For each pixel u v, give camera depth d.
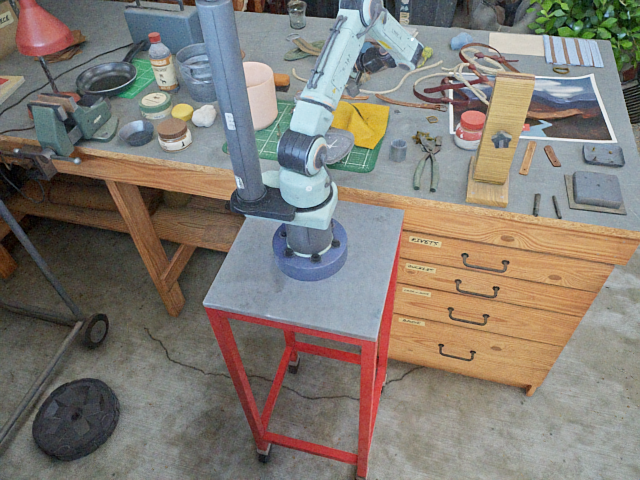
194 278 2.323
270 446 1.743
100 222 2.175
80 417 1.828
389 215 1.205
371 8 0.887
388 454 1.745
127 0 3.011
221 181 1.428
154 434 1.826
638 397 1.851
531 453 1.729
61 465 1.763
